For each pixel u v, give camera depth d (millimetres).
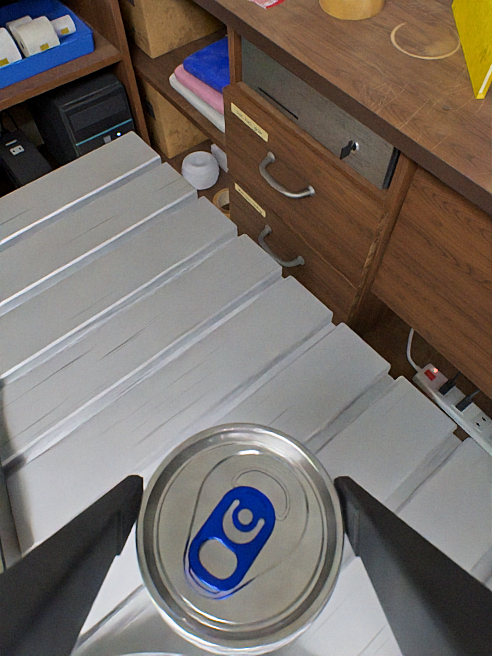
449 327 838
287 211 979
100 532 106
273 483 135
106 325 342
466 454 293
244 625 120
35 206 400
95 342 335
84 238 382
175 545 127
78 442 299
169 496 133
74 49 1129
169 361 340
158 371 323
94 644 257
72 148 1299
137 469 293
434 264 783
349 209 809
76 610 90
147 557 125
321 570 126
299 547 127
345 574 261
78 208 409
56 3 1212
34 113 1461
